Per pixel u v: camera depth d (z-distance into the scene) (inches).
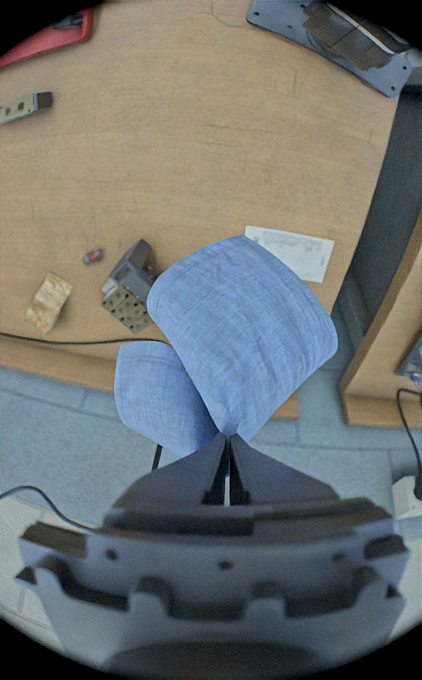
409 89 16.40
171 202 15.39
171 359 6.35
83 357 23.62
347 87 10.10
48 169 14.09
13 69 9.38
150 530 2.18
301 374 6.78
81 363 23.16
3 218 16.16
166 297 6.48
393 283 18.30
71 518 15.19
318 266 17.02
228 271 6.98
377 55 5.27
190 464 3.50
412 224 20.77
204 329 5.88
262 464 3.49
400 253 22.81
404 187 21.67
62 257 18.08
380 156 12.20
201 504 2.48
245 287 6.78
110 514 2.20
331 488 2.59
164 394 5.90
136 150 13.49
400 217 22.71
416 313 18.21
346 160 12.75
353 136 11.81
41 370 22.01
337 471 19.70
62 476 17.10
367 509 2.13
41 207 15.73
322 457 20.51
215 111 11.94
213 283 6.61
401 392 23.65
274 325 6.55
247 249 7.90
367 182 13.31
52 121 12.12
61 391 21.88
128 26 8.60
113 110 11.96
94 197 15.33
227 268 7.05
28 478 16.37
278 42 9.04
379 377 22.62
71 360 23.22
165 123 12.48
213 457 3.81
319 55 9.19
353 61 6.41
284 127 12.14
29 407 20.29
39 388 21.68
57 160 13.75
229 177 14.23
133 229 16.59
